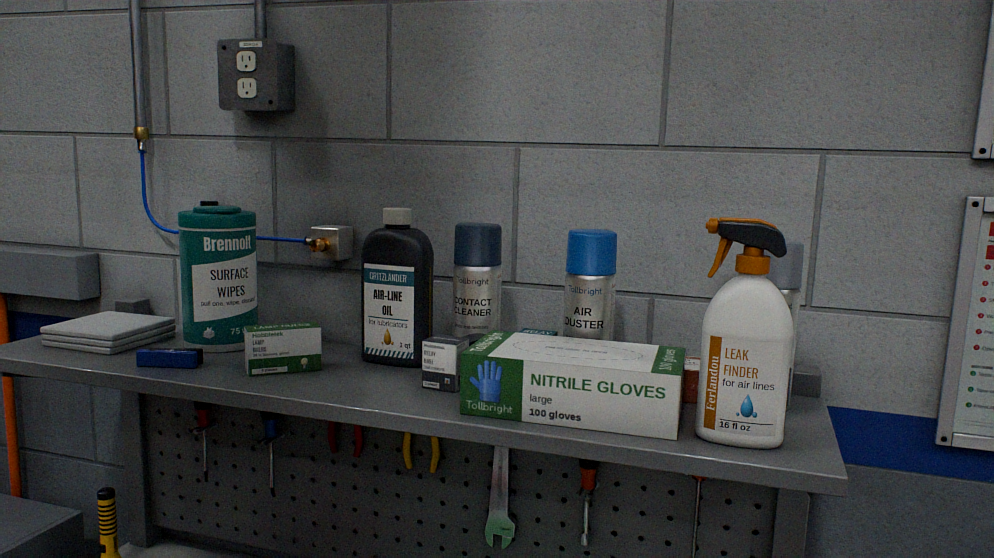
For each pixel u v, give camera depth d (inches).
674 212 41.10
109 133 52.00
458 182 44.69
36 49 52.84
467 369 33.85
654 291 42.10
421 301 40.81
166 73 49.82
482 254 39.10
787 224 39.42
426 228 45.77
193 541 55.31
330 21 45.64
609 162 41.77
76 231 54.23
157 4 49.22
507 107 43.08
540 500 44.52
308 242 47.00
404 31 44.28
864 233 38.36
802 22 37.76
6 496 56.16
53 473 58.65
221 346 43.30
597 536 43.75
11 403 57.16
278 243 49.17
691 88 39.86
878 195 37.89
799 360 40.28
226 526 52.16
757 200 39.70
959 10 35.63
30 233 55.61
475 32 42.98
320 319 49.06
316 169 47.47
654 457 30.78
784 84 38.44
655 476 42.12
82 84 52.07
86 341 42.64
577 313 37.80
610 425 32.44
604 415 32.43
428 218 45.63
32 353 42.22
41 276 53.20
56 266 52.63
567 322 38.36
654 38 40.04
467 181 44.50
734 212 40.14
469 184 44.49
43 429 58.26
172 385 37.93
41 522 52.47
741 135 39.45
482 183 44.24
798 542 39.66
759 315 30.14
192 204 50.78
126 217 52.66
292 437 49.31
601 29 40.81
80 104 52.39
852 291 38.95
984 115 35.60
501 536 45.68
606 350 34.92
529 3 41.79
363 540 48.83
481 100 43.49
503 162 43.65
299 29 46.35
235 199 49.67
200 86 49.17
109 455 56.56
